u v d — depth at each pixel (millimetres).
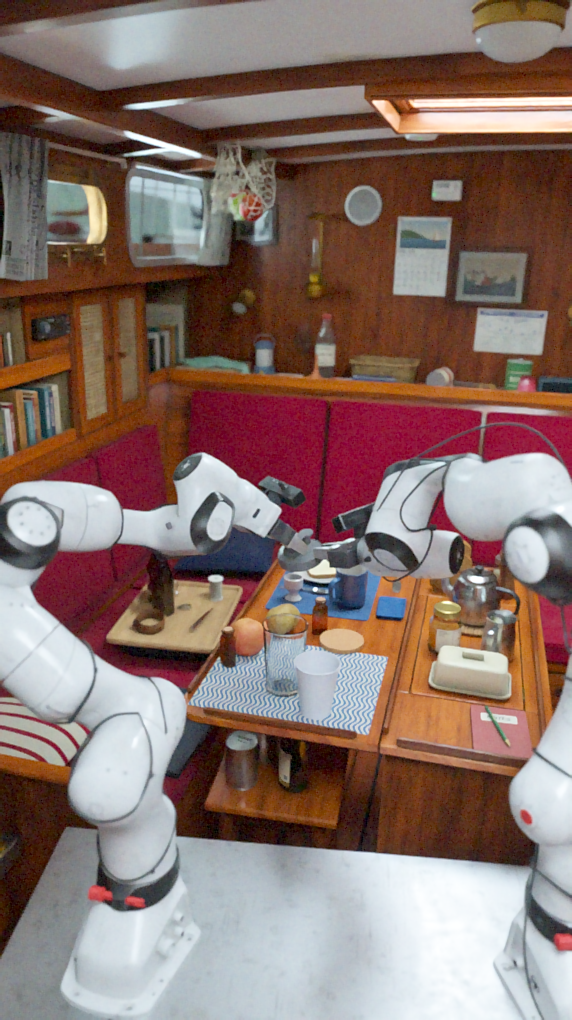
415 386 2988
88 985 1071
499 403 2933
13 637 1001
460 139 2499
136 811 976
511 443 2879
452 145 2510
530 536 918
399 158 3036
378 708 1516
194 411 3173
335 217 3169
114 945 1069
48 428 2419
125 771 967
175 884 1143
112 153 2271
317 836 1719
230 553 2755
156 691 1107
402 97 1535
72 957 1126
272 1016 1056
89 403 2617
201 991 1090
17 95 1348
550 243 3000
